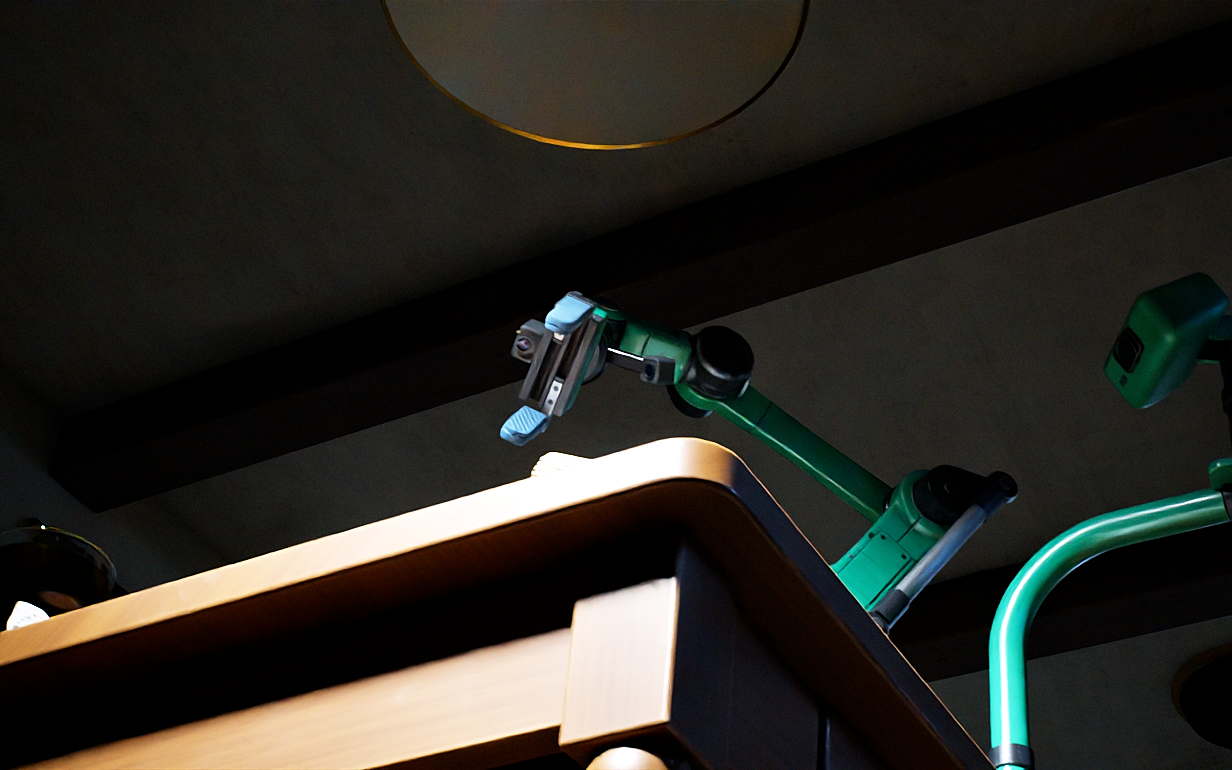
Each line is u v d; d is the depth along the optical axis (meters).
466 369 3.660
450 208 3.552
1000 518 4.064
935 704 1.184
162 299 3.791
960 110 3.291
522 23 2.181
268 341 3.854
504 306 3.585
